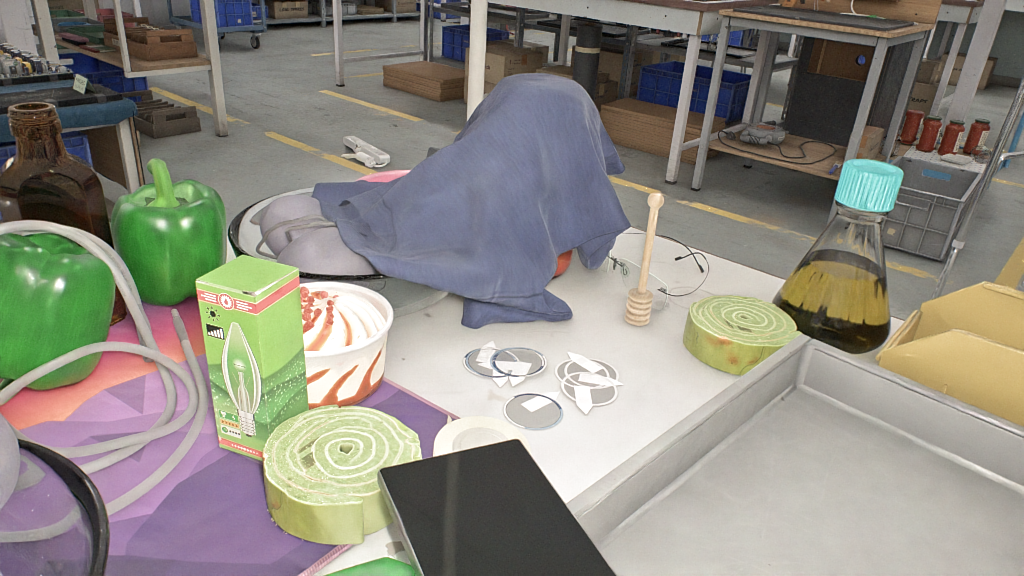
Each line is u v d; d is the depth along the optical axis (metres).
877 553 0.380
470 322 0.566
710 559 0.369
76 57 4.152
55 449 0.402
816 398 0.507
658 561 0.366
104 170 2.459
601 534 0.371
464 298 0.568
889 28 2.658
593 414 0.480
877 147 3.210
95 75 3.733
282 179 3.106
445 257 0.537
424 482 0.341
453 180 0.573
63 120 2.036
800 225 3.012
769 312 0.567
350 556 0.361
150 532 0.363
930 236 2.738
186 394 0.466
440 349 0.540
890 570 0.371
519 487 0.343
